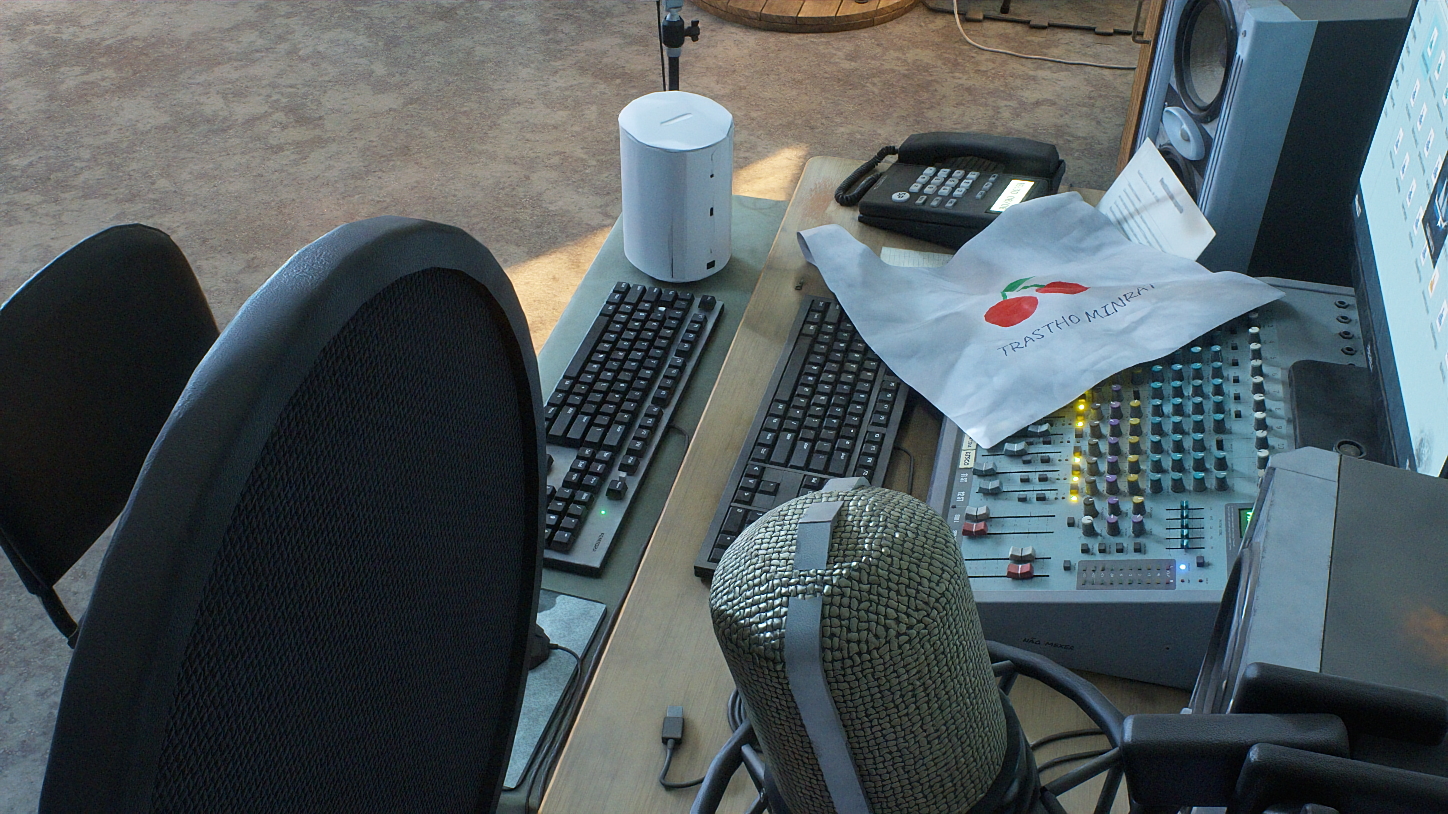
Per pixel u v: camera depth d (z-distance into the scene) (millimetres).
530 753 1140
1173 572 1139
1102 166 3393
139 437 1737
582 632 1240
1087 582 1154
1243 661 718
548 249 3086
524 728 1159
